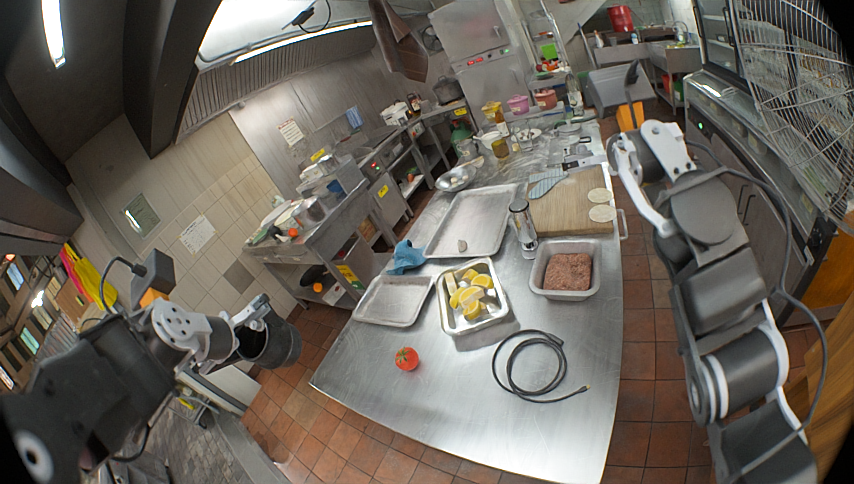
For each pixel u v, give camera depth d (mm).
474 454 414
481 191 1113
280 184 2439
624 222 777
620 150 201
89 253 896
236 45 1010
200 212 1797
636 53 2541
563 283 577
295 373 1954
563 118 1397
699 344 132
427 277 838
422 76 1391
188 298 1678
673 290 160
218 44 923
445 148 3732
